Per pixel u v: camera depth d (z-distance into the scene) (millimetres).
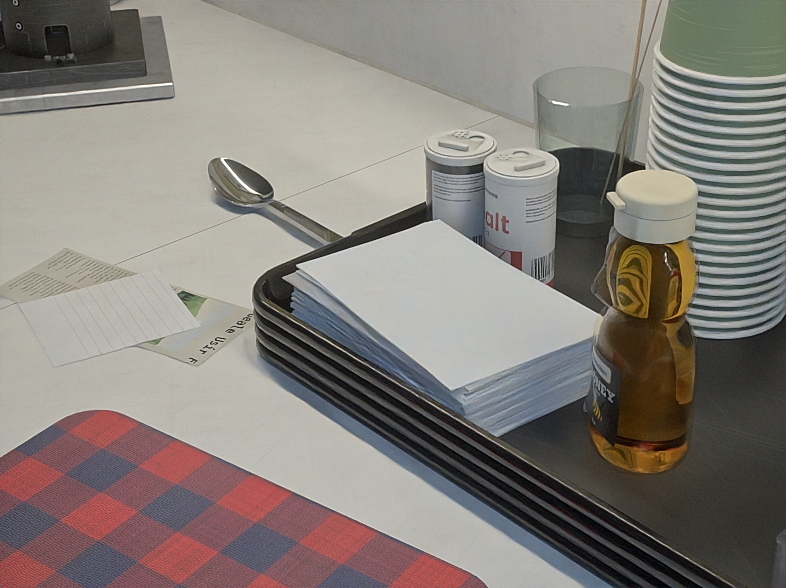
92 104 1175
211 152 1089
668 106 773
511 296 783
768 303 822
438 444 715
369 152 1081
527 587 649
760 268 800
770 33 734
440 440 710
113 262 936
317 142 1101
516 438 741
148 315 872
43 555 676
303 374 794
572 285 881
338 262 822
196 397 793
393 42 1213
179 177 1051
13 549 680
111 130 1132
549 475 655
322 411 778
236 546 678
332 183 1034
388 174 1046
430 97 1176
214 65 1256
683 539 666
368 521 694
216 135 1118
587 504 638
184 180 1046
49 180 1052
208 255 941
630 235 653
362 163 1064
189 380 809
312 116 1147
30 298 895
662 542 612
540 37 1075
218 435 760
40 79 1177
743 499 691
